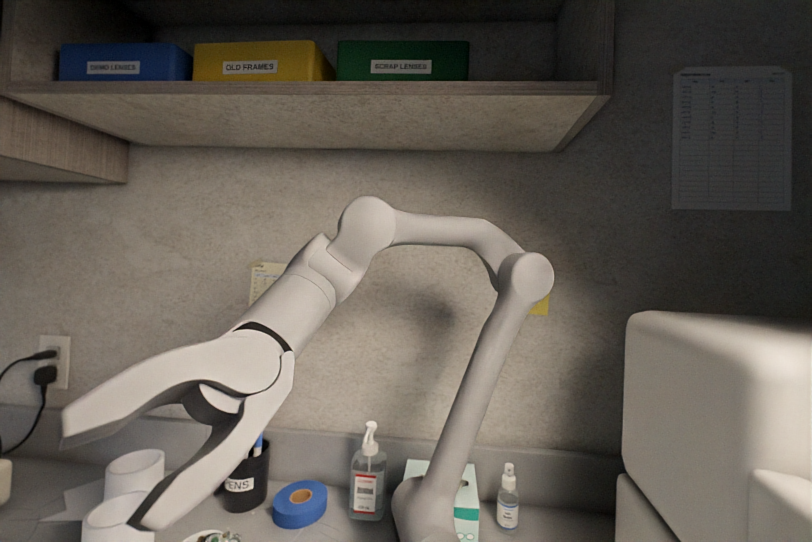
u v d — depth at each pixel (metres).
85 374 0.757
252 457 0.612
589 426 0.670
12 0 0.522
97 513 0.474
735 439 0.304
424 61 0.505
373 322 0.709
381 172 0.715
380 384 0.704
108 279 0.758
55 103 0.548
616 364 0.669
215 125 0.614
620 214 0.675
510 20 0.682
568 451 0.667
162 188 0.753
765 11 0.663
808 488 0.260
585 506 0.646
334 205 0.721
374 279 0.711
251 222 0.735
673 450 0.388
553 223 0.685
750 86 0.661
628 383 0.497
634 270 0.670
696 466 0.350
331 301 0.362
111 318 0.755
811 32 0.655
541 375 0.680
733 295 0.655
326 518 0.602
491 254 0.474
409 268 0.706
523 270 0.447
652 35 0.679
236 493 0.604
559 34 0.654
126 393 0.214
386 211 0.391
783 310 0.647
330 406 0.712
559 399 0.676
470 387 0.448
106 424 0.207
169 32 0.746
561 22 0.643
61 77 0.551
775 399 0.281
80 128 0.661
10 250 0.779
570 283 0.679
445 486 0.427
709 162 0.663
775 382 0.282
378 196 0.714
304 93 0.481
